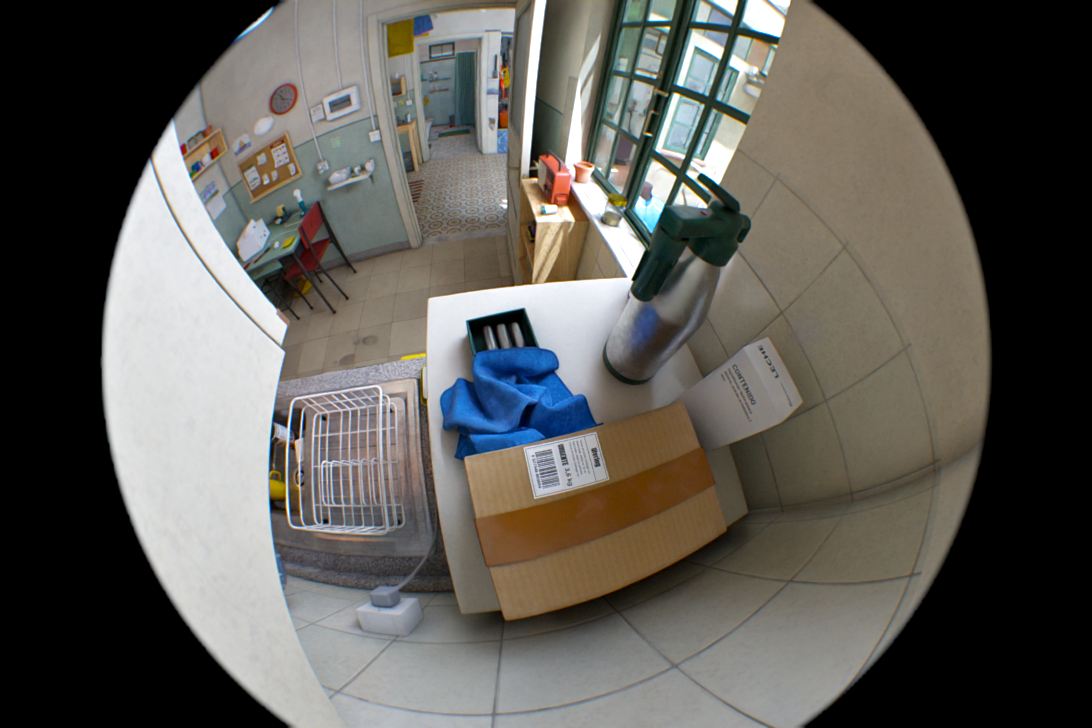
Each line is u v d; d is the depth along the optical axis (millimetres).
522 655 168
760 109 196
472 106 3898
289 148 892
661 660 115
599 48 545
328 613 198
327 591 286
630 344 347
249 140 585
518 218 1357
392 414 626
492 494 227
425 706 69
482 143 3308
